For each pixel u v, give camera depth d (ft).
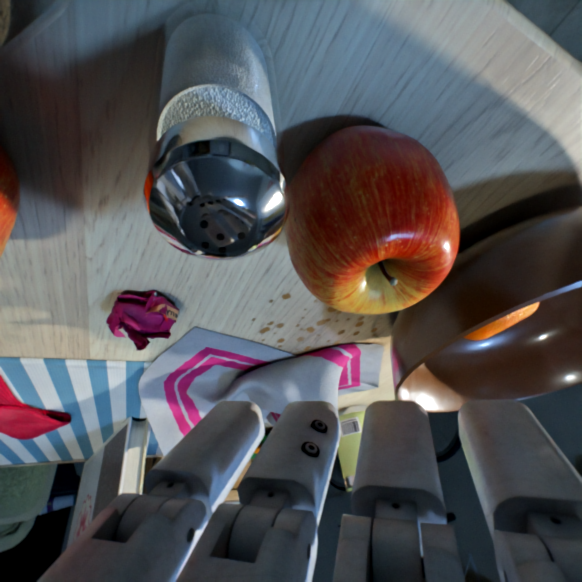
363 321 0.966
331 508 9.593
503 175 0.599
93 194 0.510
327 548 8.939
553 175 0.617
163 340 0.890
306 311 0.876
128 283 0.687
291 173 0.533
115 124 0.433
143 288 0.707
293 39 0.387
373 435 0.207
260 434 0.273
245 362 1.058
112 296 0.713
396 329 0.735
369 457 0.188
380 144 0.405
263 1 0.356
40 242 0.569
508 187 0.625
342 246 0.384
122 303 0.678
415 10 0.382
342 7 0.370
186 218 0.226
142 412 1.289
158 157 0.220
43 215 0.527
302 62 0.407
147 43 0.370
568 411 5.651
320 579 8.457
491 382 1.015
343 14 0.375
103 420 1.299
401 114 0.480
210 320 0.844
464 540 6.963
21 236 0.554
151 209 0.235
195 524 0.180
